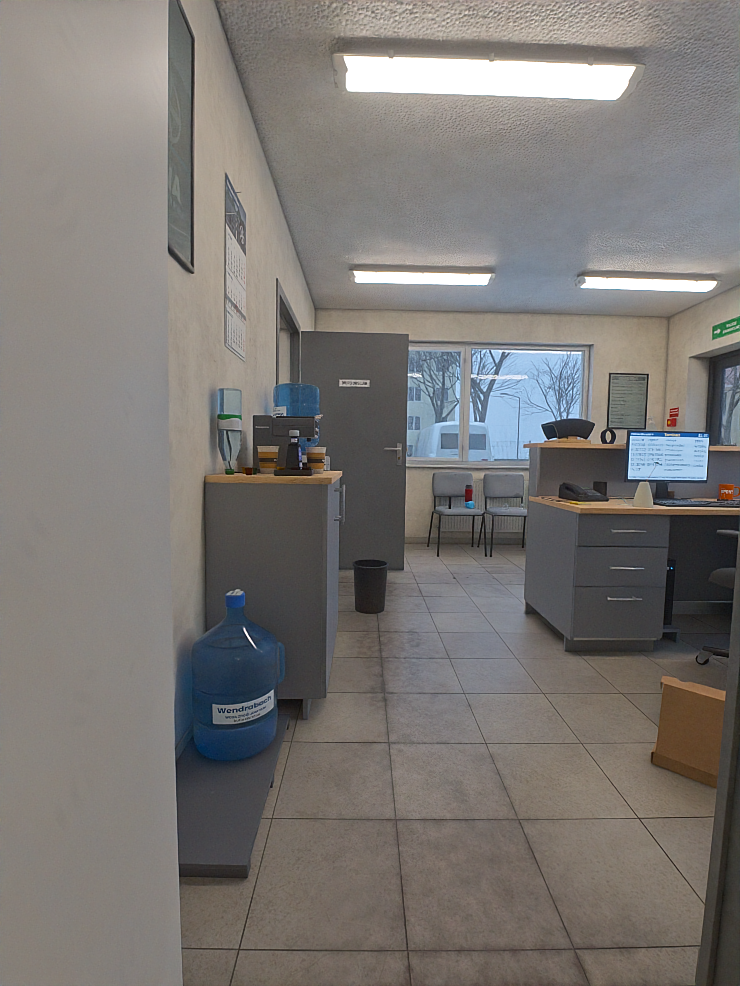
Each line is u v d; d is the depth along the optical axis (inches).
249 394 87.47
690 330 185.32
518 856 42.97
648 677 79.64
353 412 150.53
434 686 75.89
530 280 161.88
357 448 151.40
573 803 49.85
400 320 197.83
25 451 13.07
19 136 12.47
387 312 197.55
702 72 72.61
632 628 87.51
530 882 40.23
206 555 63.82
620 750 59.22
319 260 148.44
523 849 43.77
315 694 65.35
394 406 150.99
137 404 19.63
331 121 86.12
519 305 188.45
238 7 63.59
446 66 69.53
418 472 202.42
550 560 98.29
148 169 20.08
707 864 41.93
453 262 148.32
